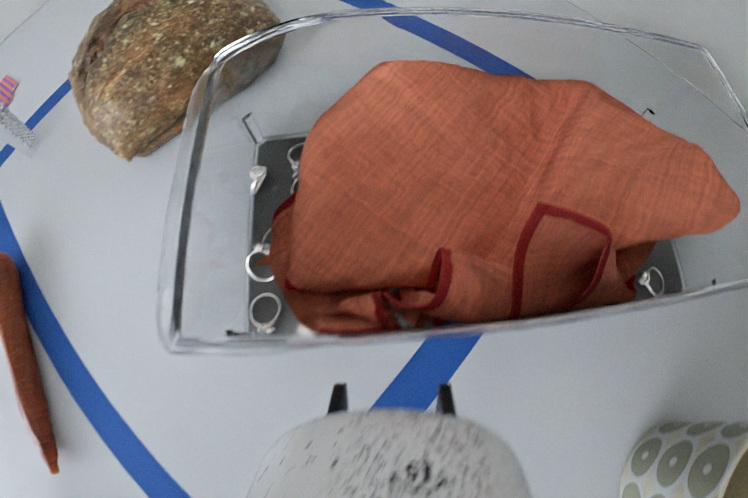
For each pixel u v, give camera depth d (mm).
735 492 119
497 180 186
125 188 226
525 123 187
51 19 327
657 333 183
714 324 182
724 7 180
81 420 172
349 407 178
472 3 283
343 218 168
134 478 162
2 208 226
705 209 109
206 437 172
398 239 171
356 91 176
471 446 73
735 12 176
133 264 206
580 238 127
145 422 174
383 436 73
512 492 63
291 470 69
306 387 182
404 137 183
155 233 213
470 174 186
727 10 180
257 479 73
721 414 161
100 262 207
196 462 167
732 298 187
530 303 146
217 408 177
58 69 283
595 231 120
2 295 176
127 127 190
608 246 118
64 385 179
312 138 176
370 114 178
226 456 169
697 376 172
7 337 167
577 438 166
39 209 224
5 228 219
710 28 203
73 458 163
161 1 172
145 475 163
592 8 277
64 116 256
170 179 226
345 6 282
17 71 294
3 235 217
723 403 163
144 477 162
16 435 165
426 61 166
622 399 172
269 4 289
